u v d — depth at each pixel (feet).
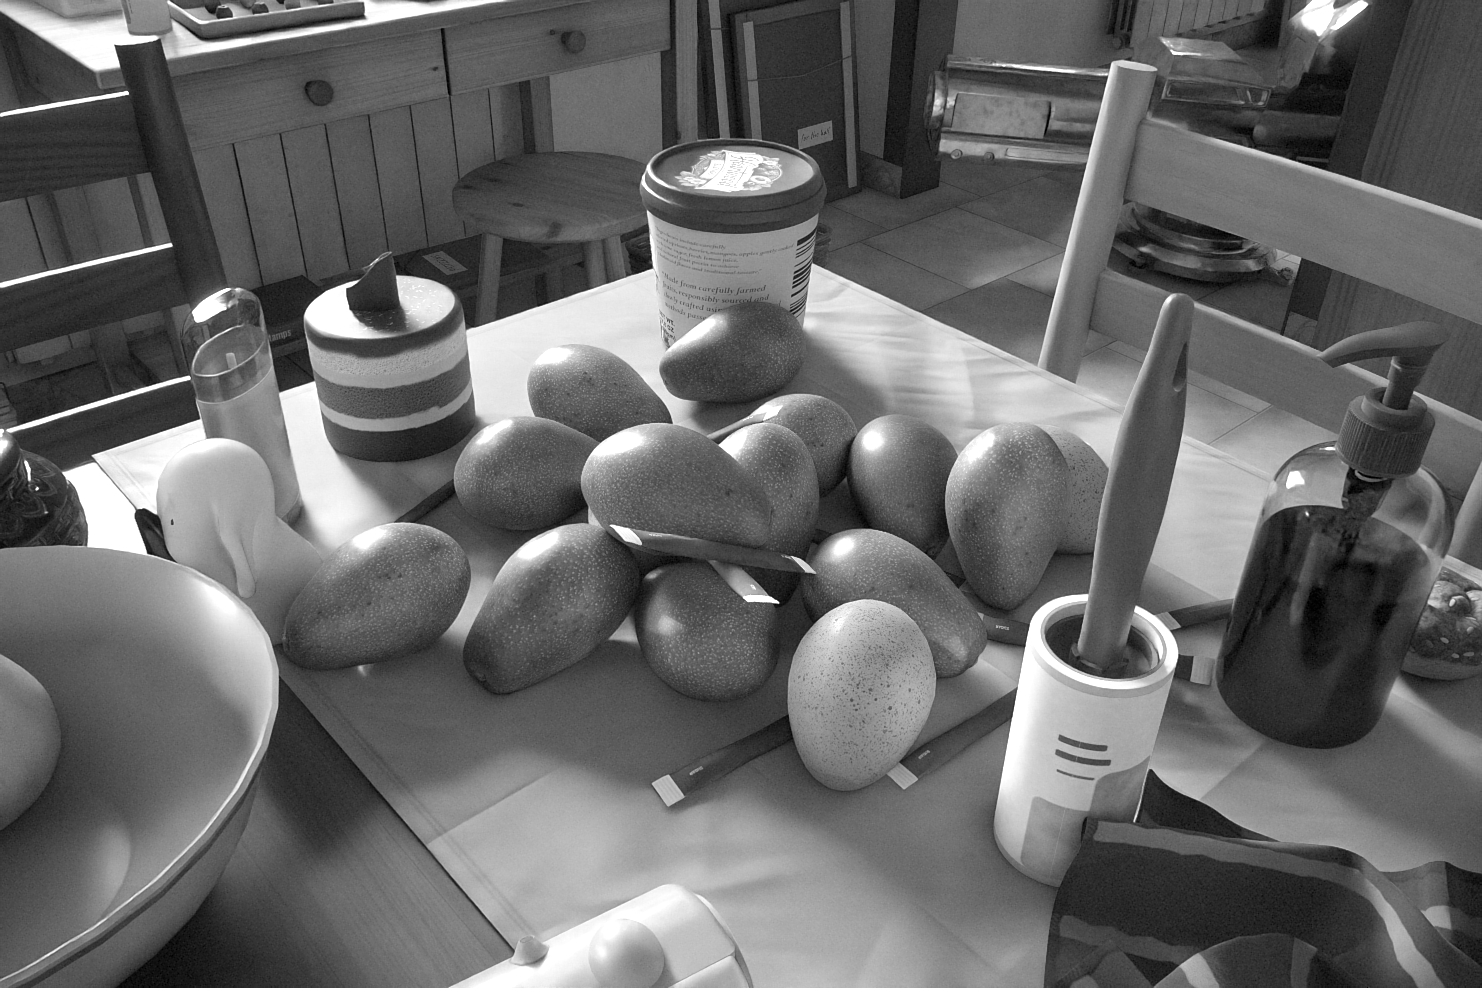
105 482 2.282
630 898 1.552
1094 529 2.048
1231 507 2.269
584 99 8.649
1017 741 1.522
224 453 1.775
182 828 1.564
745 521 1.764
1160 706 1.437
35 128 3.012
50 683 1.730
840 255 9.254
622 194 6.147
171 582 1.684
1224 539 2.188
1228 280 8.846
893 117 9.918
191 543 1.764
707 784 1.696
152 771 1.650
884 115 10.012
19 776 1.522
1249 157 2.905
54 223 6.389
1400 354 1.507
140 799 1.629
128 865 1.562
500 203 6.026
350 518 2.195
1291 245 2.904
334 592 1.769
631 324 2.819
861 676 1.625
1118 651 1.437
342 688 1.847
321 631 1.750
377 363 2.224
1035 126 8.574
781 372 2.457
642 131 9.094
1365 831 1.659
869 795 1.695
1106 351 8.087
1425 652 1.833
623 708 1.823
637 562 1.938
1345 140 7.385
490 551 2.124
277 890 1.559
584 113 8.698
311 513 2.205
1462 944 1.444
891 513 2.055
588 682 1.866
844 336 2.789
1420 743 1.793
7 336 3.133
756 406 2.533
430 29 5.449
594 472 1.811
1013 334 8.262
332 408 2.308
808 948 1.497
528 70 5.962
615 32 6.190
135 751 1.674
